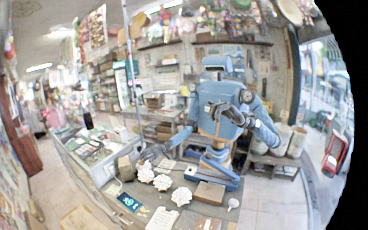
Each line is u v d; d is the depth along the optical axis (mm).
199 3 1691
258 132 419
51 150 2710
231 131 787
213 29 1951
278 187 952
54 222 927
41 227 696
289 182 902
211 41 2366
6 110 1199
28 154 1651
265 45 1696
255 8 903
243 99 651
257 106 579
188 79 3302
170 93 3145
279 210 666
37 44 1917
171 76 3558
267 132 406
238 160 1639
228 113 418
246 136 1627
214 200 492
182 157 1967
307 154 1072
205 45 2639
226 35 2063
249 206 942
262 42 1606
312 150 1046
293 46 1018
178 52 3135
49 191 1419
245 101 640
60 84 3106
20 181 1076
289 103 1656
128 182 746
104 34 756
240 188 544
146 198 619
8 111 1241
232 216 408
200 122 1035
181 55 3126
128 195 636
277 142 433
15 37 1002
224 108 374
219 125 849
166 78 3678
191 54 2957
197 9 1982
